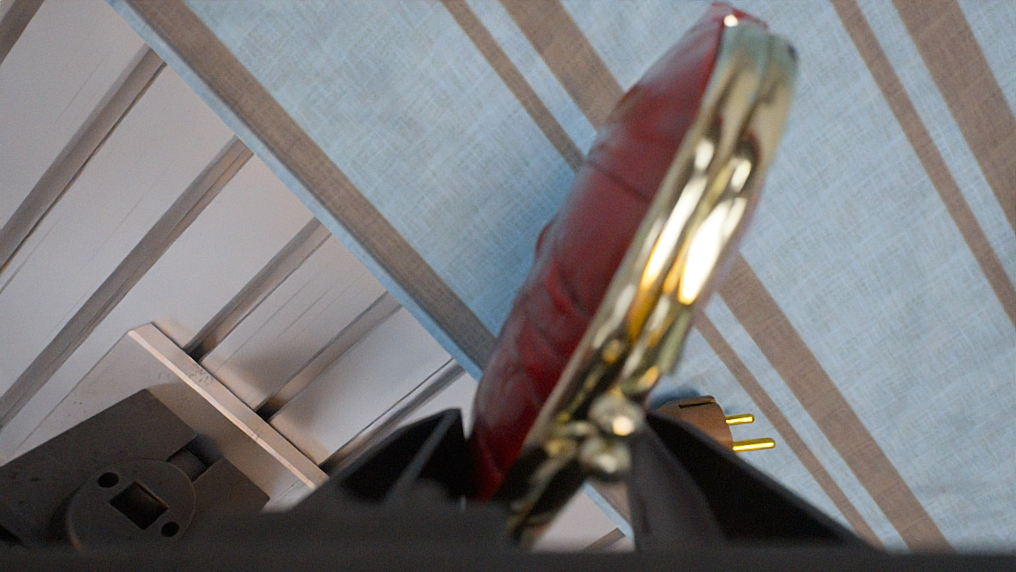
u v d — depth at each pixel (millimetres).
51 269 190
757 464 209
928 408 197
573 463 52
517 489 56
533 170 170
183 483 170
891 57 155
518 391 63
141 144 173
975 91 157
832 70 156
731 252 53
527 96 162
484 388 79
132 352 188
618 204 55
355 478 71
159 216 181
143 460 164
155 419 188
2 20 162
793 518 60
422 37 157
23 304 196
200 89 165
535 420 58
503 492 58
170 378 191
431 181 173
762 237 175
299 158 171
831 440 203
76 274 190
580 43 156
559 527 226
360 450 219
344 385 203
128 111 180
